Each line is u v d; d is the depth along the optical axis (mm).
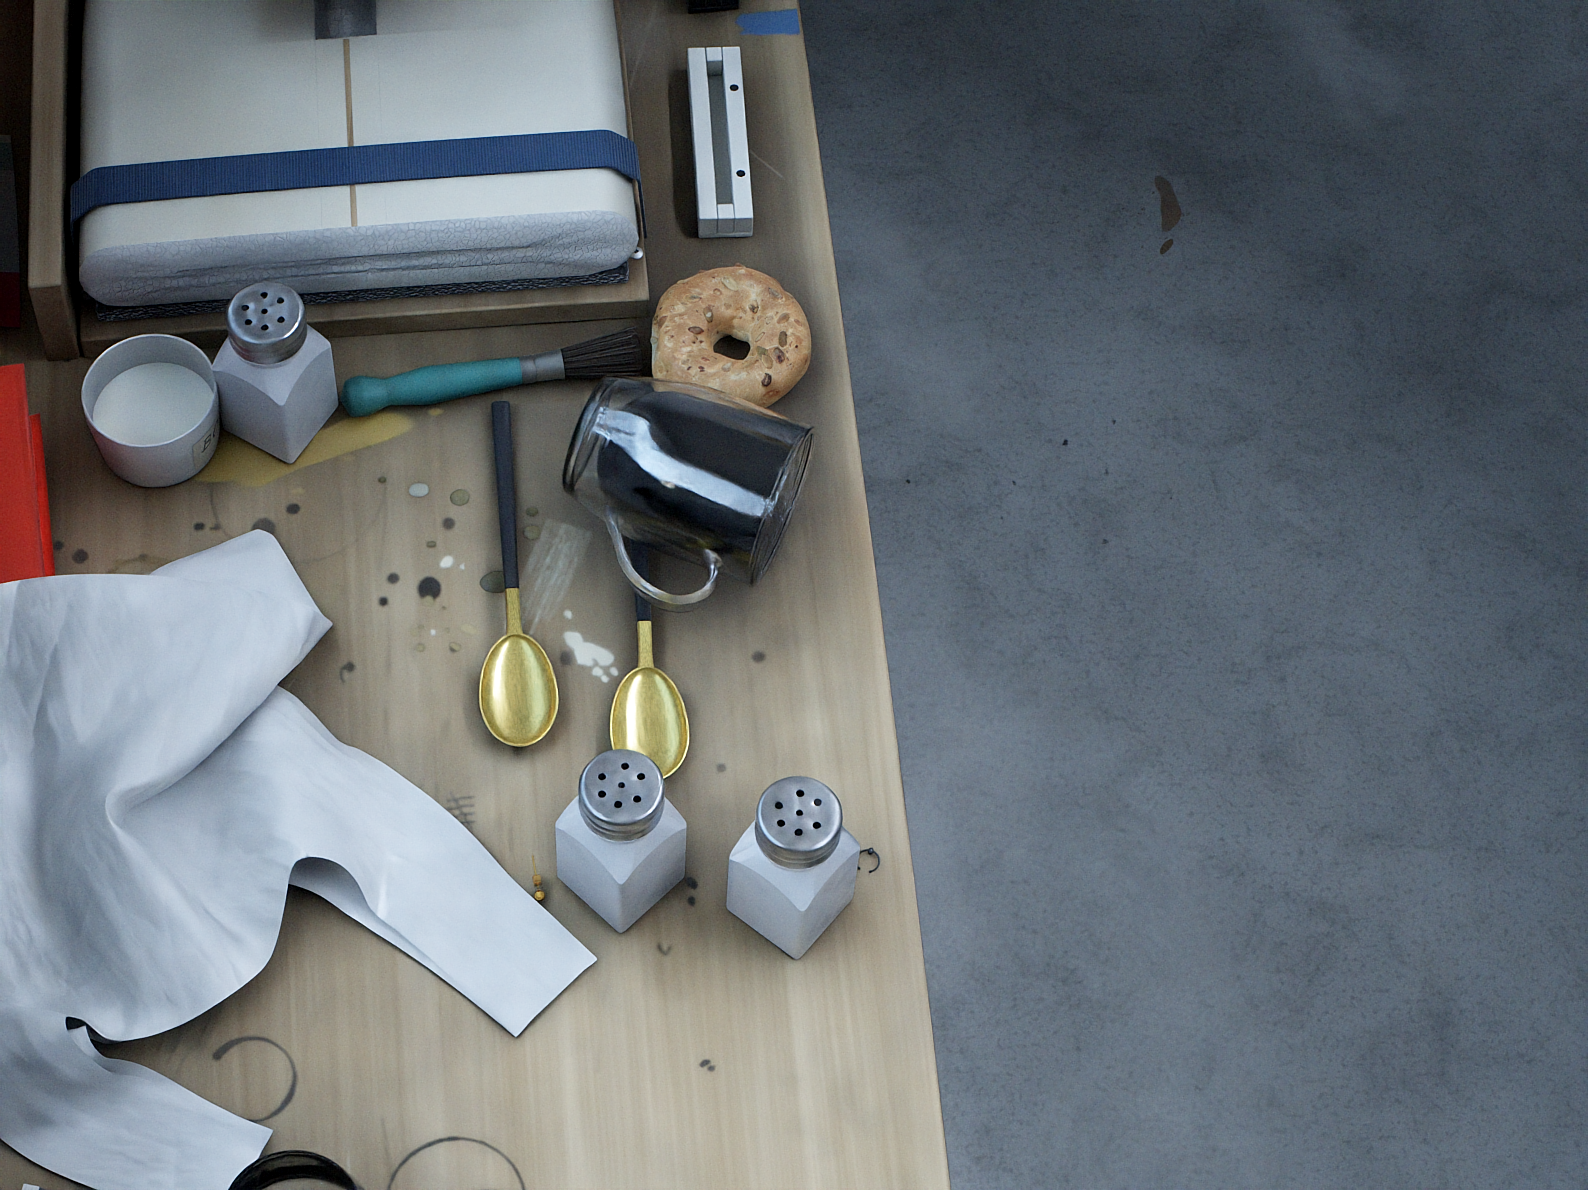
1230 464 2759
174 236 1674
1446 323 2809
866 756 1658
